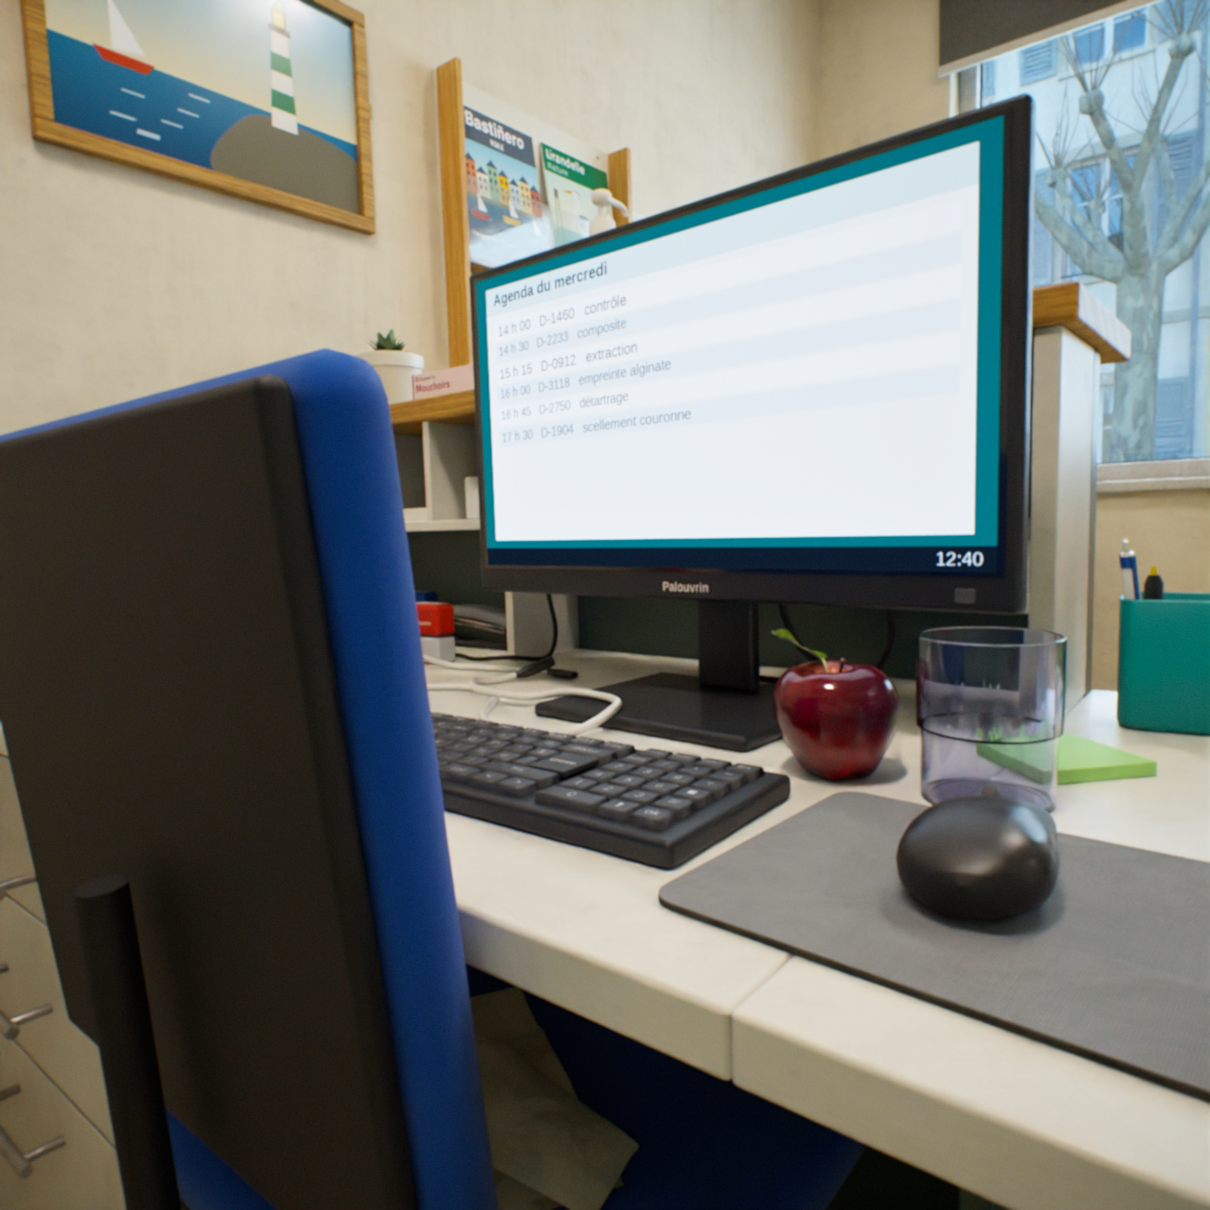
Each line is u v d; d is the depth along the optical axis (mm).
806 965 323
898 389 599
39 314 1060
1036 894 332
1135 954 316
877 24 2547
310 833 322
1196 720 625
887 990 304
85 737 456
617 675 947
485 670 1006
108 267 1118
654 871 414
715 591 717
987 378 560
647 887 396
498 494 882
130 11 1119
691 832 426
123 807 441
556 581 840
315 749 309
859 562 630
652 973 320
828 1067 272
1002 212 545
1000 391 556
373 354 1298
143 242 1151
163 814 409
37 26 1031
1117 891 369
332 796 313
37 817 540
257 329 1280
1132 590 642
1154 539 2226
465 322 1519
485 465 892
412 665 327
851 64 2606
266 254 1286
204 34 1194
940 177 568
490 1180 372
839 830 450
